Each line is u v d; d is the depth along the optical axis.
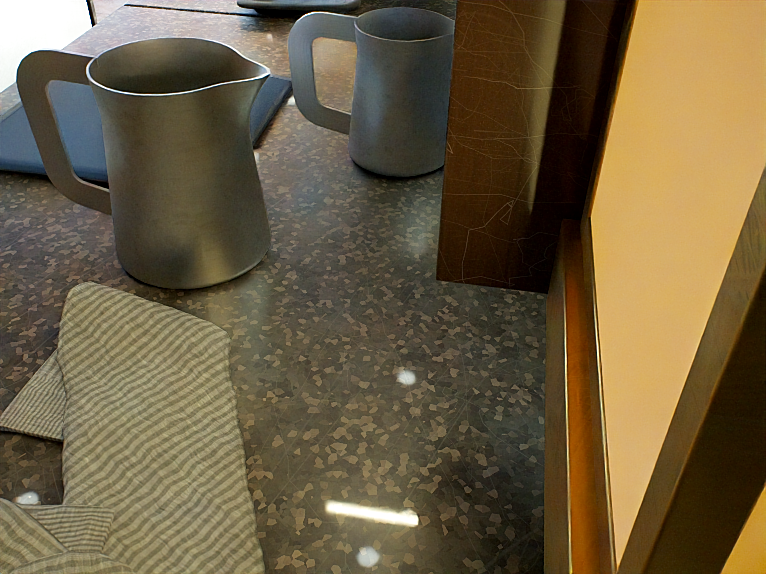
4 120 0.560
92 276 0.428
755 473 0.109
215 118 0.376
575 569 0.166
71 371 0.356
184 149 0.376
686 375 0.120
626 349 0.170
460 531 0.302
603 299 0.209
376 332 0.395
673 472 0.116
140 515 0.300
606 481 0.170
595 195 0.252
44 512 0.299
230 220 0.407
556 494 0.201
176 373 0.357
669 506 0.117
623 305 0.179
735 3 0.119
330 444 0.336
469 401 0.358
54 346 0.382
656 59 0.177
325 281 0.429
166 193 0.386
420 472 0.325
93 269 0.434
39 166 0.508
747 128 0.106
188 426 0.335
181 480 0.314
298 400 0.356
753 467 0.108
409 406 0.355
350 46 0.715
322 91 0.633
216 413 0.342
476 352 0.385
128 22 0.753
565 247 0.263
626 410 0.162
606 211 0.224
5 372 0.367
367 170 0.530
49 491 0.314
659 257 0.149
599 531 0.170
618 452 0.165
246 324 0.398
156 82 0.423
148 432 0.329
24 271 0.431
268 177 0.520
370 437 0.339
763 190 0.092
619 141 0.216
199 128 0.373
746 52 0.110
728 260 0.107
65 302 0.380
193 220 0.396
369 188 0.511
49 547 0.278
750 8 0.111
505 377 0.371
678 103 0.149
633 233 0.178
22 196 0.494
